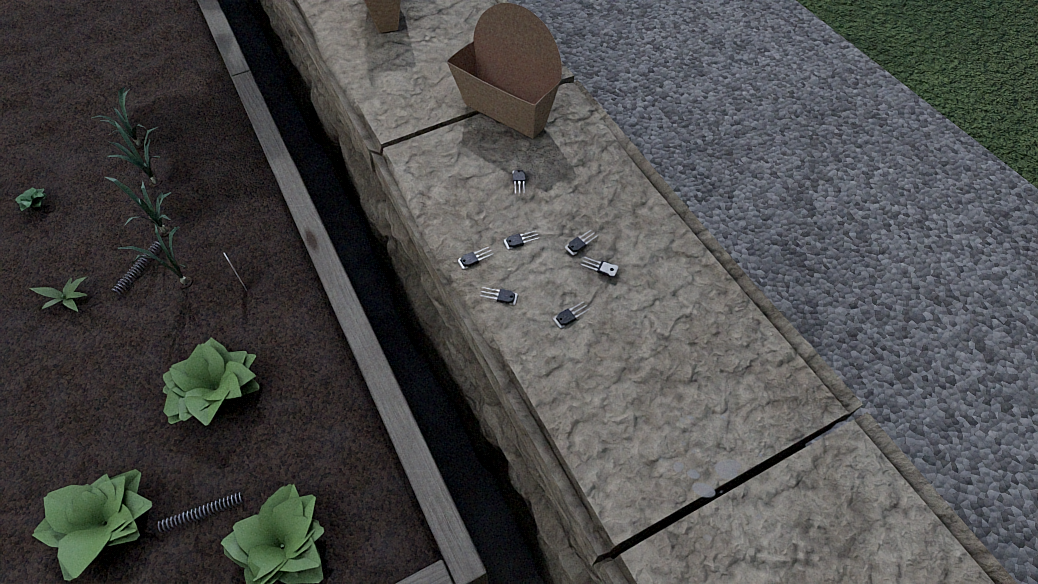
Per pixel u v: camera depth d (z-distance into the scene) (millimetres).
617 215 812
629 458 643
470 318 739
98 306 1021
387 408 886
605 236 793
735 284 755
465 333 753
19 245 1083
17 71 1330
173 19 1423
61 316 1010
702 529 607
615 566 599
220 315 1012
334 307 975
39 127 1233
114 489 825
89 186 1154
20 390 940
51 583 803
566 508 633
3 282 1042
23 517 846
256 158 1191
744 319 730
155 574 806
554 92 838
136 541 829
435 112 911
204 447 894
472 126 897
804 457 644
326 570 808
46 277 1048
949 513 617
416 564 813
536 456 662
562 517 719
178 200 1136
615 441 653
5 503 854
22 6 1450
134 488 834
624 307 738
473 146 877
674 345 712
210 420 868
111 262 1064
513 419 694
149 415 922
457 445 1272
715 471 636
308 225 1059
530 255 778
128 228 1103
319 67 1005
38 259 1067
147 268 1060
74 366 964
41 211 1123
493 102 862
